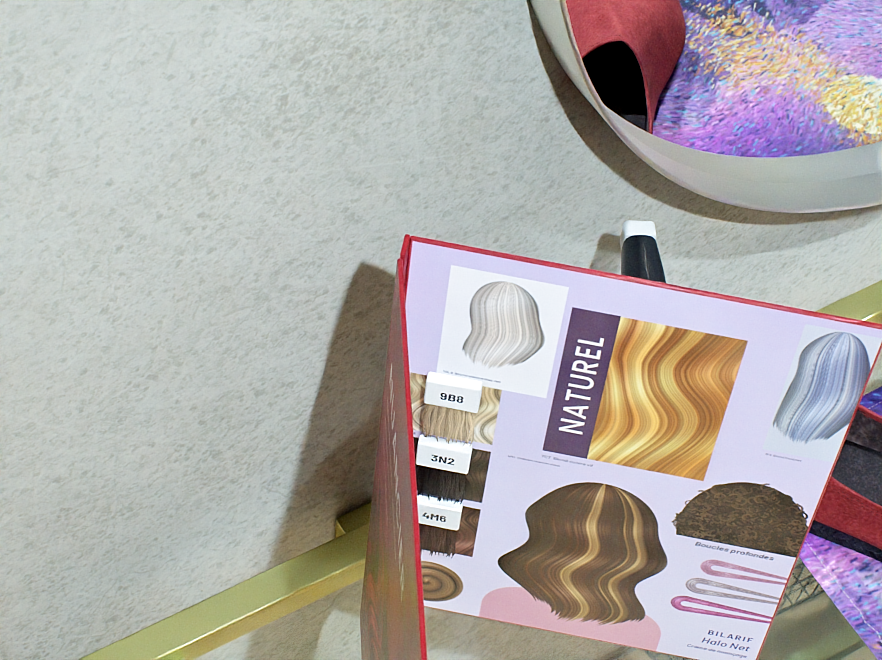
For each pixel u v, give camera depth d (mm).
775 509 1026
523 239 1098
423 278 939
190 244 946
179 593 1166
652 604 1108
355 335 1076
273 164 938
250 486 1125
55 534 1055
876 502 1194
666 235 1178
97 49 825
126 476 1053
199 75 868
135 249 927
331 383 1096
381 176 989
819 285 1332
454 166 1016
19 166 848
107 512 1067
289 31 879
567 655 1544
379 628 999
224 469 1099
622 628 1130
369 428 1151
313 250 1002
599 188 1103
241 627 1140
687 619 1113
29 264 895
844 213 1279
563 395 986
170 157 895
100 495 1052
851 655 1923
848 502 1164
